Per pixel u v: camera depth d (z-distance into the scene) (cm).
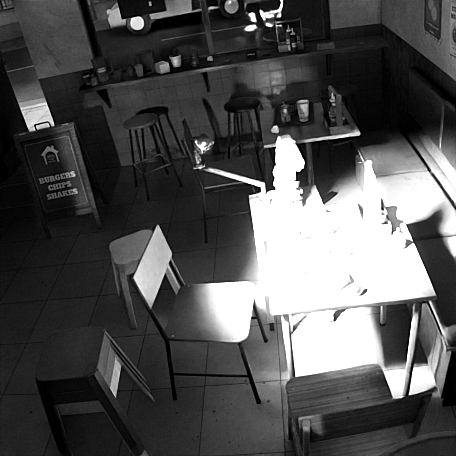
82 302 314.2
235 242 341.2
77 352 191.7
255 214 240.6
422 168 292.8
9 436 232.2
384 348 240.0
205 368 250.6
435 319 196.9
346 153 425.4
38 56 422.2
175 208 395.8
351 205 354.6
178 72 396.5
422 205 259.6
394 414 130.5
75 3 394.3
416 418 133.4
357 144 338.2
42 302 321.3
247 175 326.6
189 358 258.4
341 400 169.8
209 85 432.2
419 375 222.1
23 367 272.4
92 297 316.9
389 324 252.7
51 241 386.7
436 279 210.0
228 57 410.0
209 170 226.8
